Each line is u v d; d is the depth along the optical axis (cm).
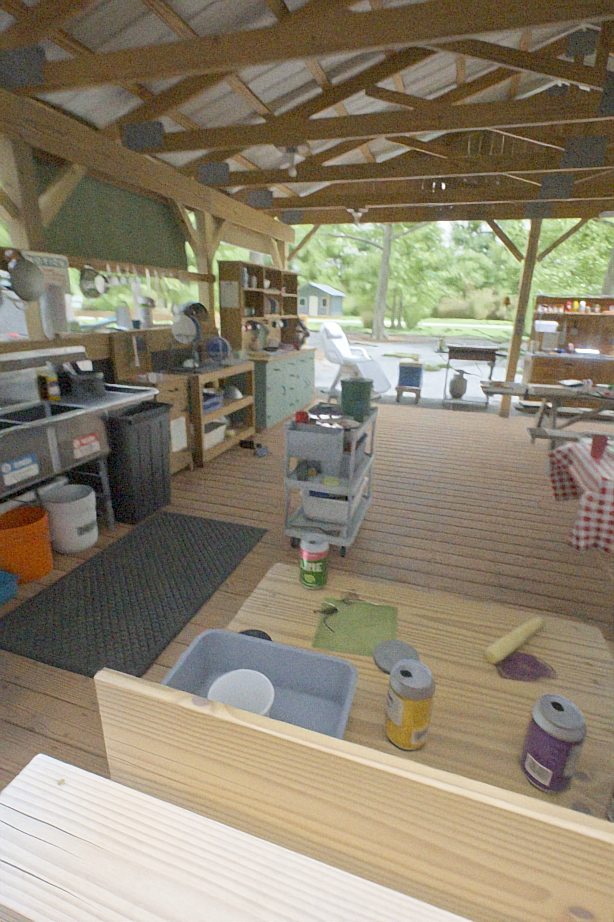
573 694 78.3
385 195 533.4
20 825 53.1
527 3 187.6
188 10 288.2
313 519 305.0
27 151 282.9
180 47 233.0
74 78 254.6
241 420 557.7
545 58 276.9
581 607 247.1
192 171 475.0
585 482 242.0
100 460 296.6
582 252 2590.3
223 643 78.6
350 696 66.3
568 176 475.9
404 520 341.9
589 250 2611.3
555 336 711.9
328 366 1176.9
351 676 70.9
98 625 222.7
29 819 53.7
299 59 220.3
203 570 270.5
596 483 226.2
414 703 63.7
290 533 286.7
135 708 54.7
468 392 866.8
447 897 48.2
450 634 91.8
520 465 469.4
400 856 48.5
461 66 443.8
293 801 51.1
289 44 217.9
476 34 196.3
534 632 90.5
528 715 74.0
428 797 44.7
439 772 45.2
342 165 430.3
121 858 50.2
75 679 191.6
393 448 514.0
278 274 616.8
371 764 45.9
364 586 106.7
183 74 238.1
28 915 45.4
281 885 48.3
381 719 72.5
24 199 284.8
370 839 49.1
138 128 365.2
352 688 67.7
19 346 289.8
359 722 71.9
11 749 161.3
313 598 101.9
